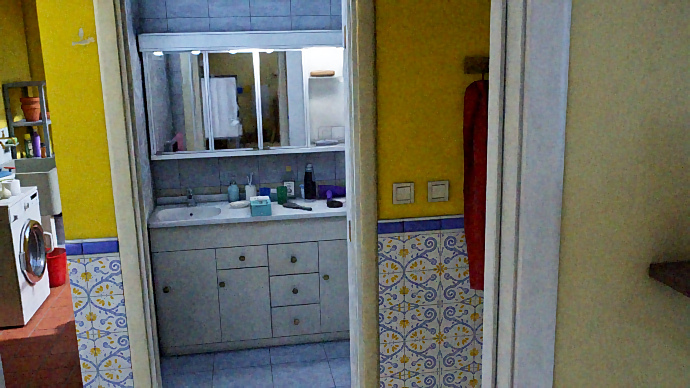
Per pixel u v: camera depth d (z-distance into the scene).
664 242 1.061
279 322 3.918
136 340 2.438
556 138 0.977
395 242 2.531
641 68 0.989
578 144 0.998
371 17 2.328
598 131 0.999
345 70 2.495
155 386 2.504
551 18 0.935
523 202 0.991
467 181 2.482
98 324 2.405
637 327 1.087
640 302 1.078
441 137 2.481
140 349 2.448
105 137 2.276
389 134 2.444
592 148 1.004
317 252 3.863
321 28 4.037
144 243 2.403
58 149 2.259
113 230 2.350
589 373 1.091
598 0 0.954
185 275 3.759
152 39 3.674
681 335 1.106
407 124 2.447
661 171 1.032
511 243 1.022
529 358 1.049
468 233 2.499
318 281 3.903
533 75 0.948
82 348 2.414
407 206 2.517
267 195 3.960
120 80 2.232
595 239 1.038
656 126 1.014
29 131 6.491
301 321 3.940
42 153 6.180
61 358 3.864
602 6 0.957
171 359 3.820
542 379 1.063
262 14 3.960
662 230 1.055
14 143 5.654
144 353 2.454
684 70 1.001
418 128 2.458
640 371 1.108
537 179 0.984
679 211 1.053
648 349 1.101
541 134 0.970
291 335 3.949
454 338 2.664
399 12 2.353
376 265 2.536
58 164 2.269
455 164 2.513
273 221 3.778
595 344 1.081
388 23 2.355
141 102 3.716
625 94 0.993
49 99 2.219
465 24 2.403
